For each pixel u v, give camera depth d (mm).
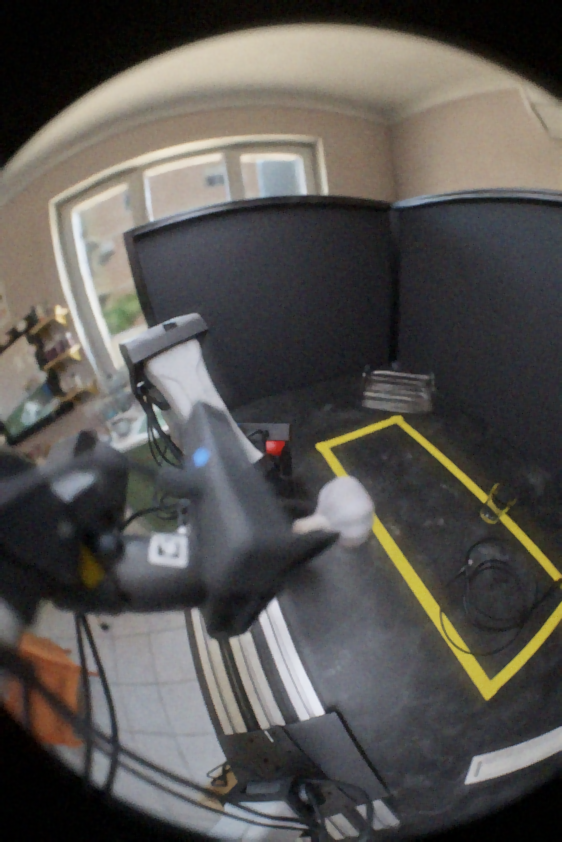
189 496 86
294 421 806
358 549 448
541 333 409
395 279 808
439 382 853
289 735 159
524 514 432
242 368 836
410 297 812
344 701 226
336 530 174
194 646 300
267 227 569
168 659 786
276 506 90
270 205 517
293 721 200
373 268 780
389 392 887
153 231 434
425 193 878
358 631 323
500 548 388
